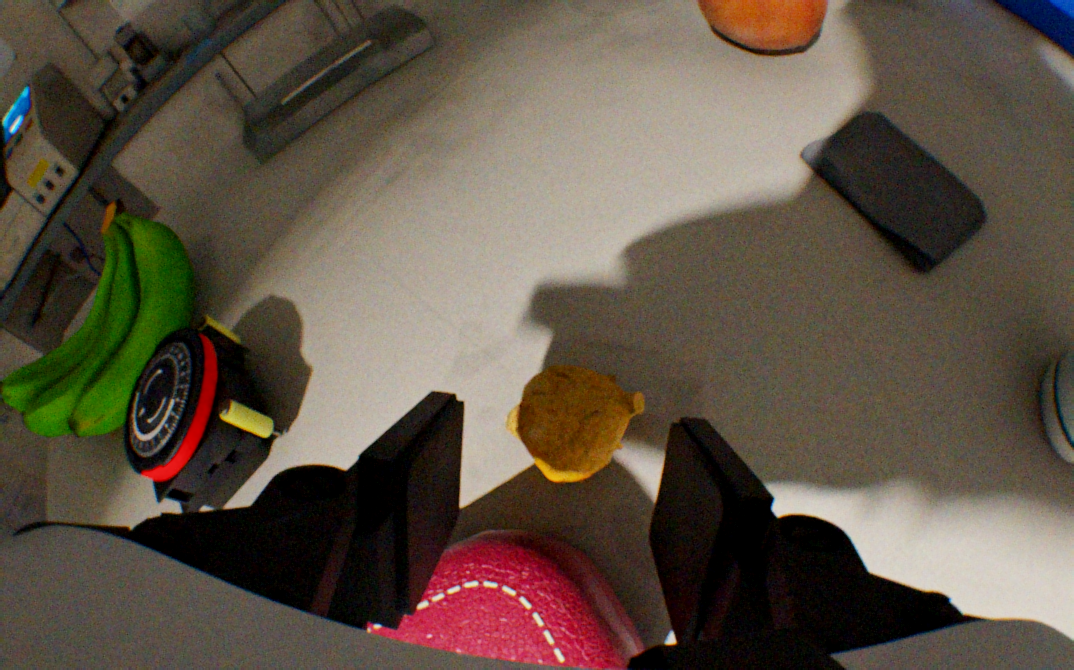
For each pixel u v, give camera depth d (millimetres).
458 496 97
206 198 332
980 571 78
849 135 159
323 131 304
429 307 188
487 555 95
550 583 89
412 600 64
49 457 262
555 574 90
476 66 279
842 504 108
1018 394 95
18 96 714
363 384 180
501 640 83
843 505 108
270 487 50
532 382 125
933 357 115
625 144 200
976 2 188
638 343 153
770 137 178
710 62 215
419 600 69
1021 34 159
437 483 77
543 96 238
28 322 1062
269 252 249
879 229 141
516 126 230
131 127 922
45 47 819
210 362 157
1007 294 110
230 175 333
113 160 959
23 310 1051
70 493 225
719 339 145
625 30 253
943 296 122
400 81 303
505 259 188
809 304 140
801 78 191
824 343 132
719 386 138
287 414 186
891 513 100
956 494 93
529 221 194
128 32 1056
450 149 238
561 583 89
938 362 113
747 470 63
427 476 70
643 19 255
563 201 194
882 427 113
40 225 899
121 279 220
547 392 121
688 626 59
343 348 193
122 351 197
